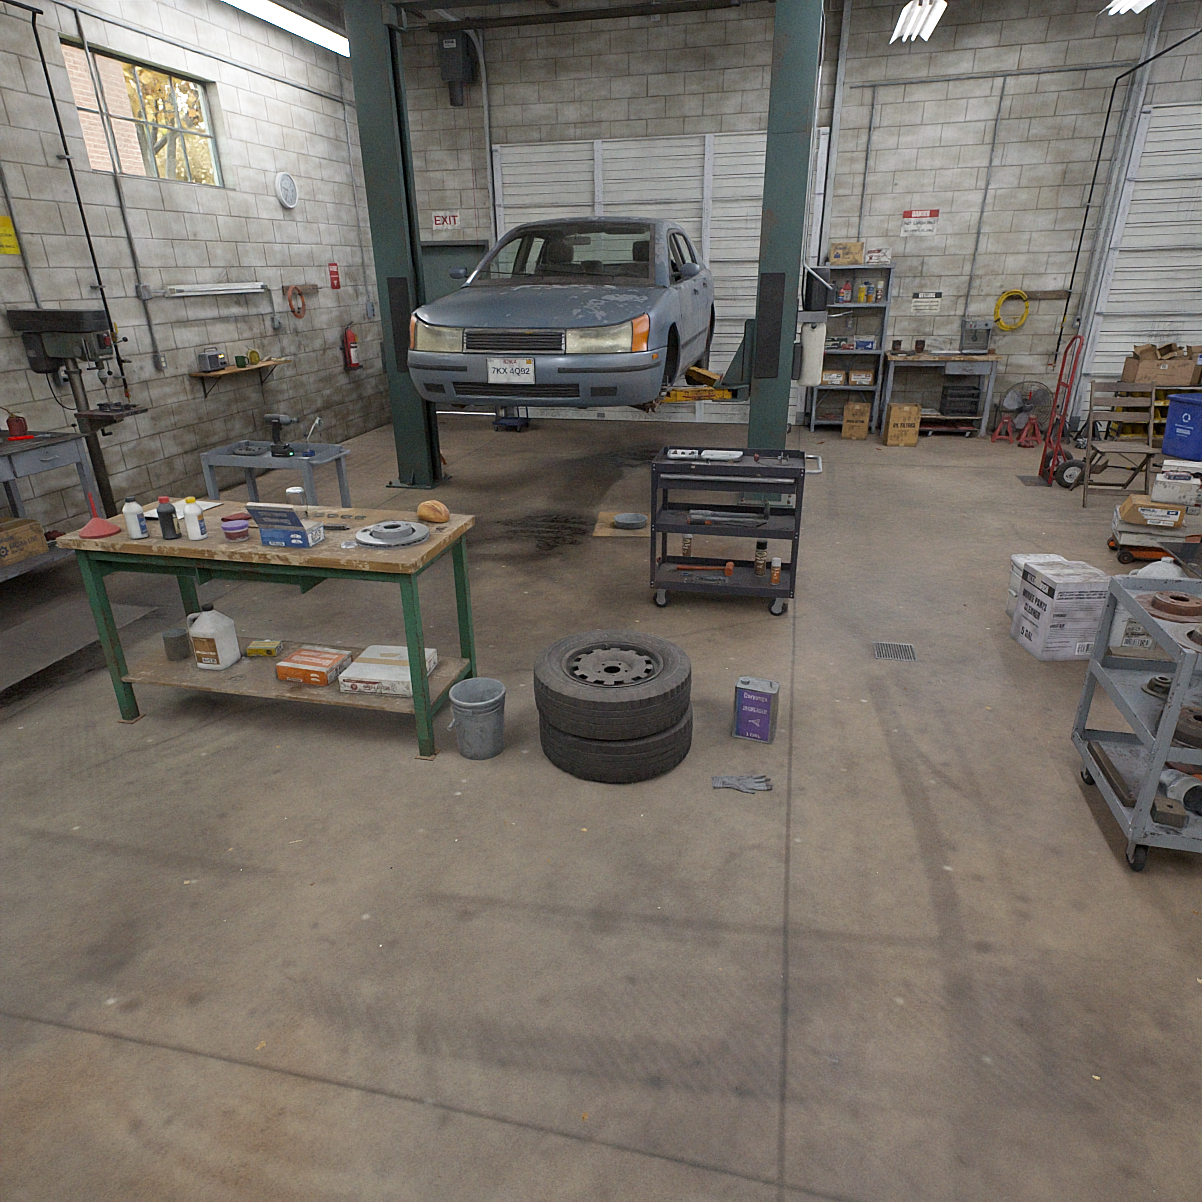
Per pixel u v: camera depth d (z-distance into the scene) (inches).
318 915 98.88
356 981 89.76
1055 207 330.59
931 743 131.61
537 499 270.91
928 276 349.80
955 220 339.87
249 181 291.49
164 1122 75.85
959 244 342.73
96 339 204.14
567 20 228.78
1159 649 161.71
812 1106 76.01
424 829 113.38
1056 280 339.87
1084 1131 73.95
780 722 138.09
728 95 341.49
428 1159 72.13
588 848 109.15
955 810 115.73
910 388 368.03
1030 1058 80.41
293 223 317.51
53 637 174.17
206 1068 80.67
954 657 159.61
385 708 127.98
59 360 211.87
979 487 275.70
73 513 230.04
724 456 176.82
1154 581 111.64
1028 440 343.05
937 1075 78.78
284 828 114.18
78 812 118.59
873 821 113.64
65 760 131.11
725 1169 70.96
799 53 215.24
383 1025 84.58
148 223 248.91
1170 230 324.82
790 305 238.50
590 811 116.46
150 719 142.39
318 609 186.60
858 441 347.99
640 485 285.88
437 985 89.03
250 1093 78.16
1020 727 135.77
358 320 368.53
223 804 119.55
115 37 233.72
